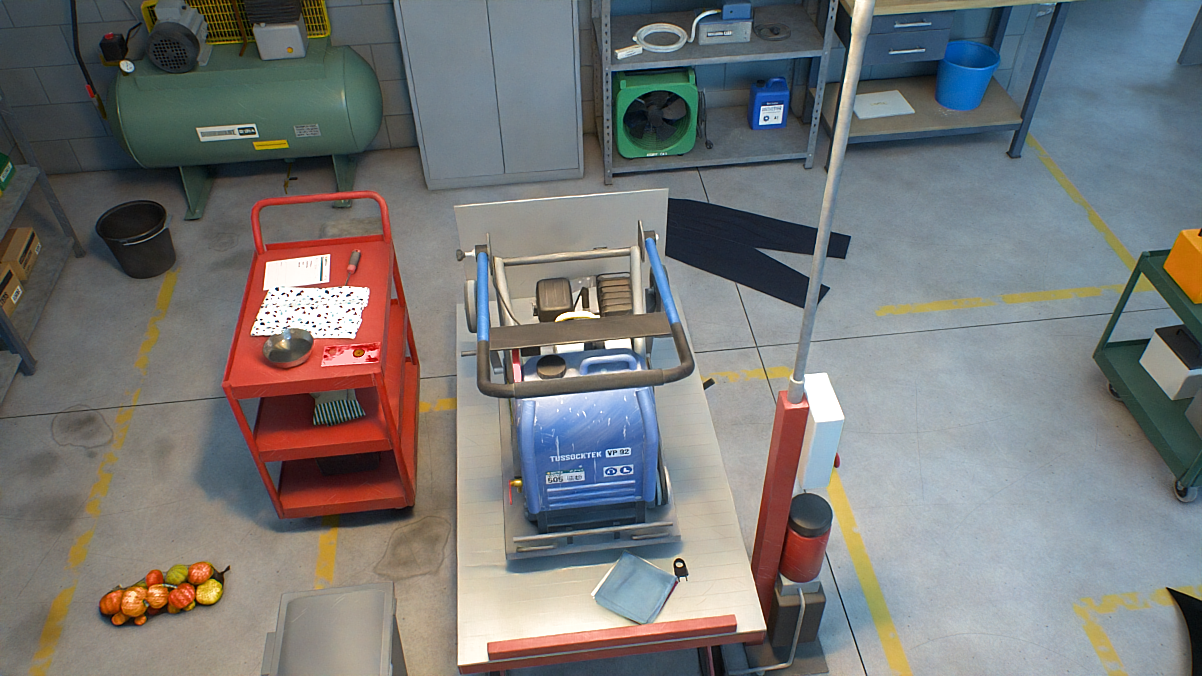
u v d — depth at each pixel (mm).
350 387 2805
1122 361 3605
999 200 4650
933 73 5151
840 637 2987
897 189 4732
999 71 5190
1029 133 5082
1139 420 3425
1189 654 2927
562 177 4839
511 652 2239
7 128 4744
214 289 4266
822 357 3887
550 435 2116
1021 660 2922
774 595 2746
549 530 2416
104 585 3171
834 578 3145
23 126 4758
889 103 4888
